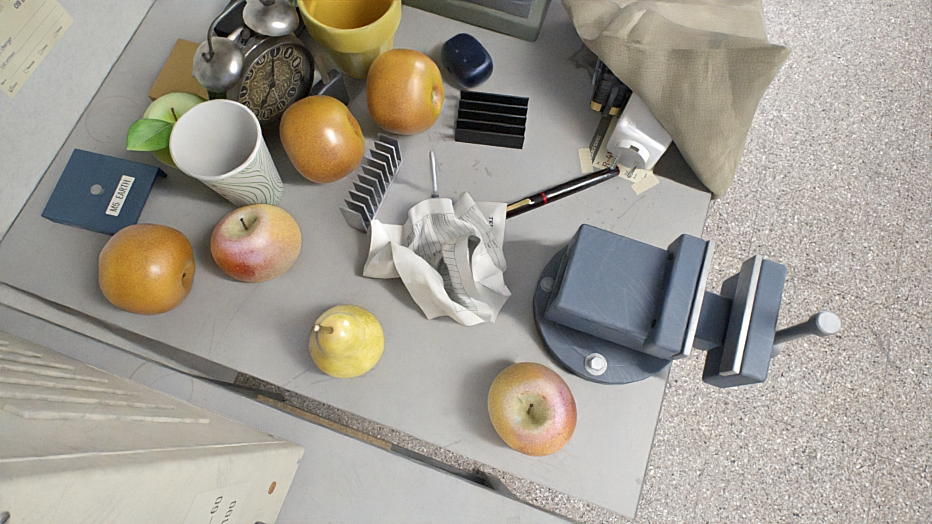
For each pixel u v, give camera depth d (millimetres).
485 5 605
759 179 1568
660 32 489
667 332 414
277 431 503
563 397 447
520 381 456
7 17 492
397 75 516
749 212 1538
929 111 1633
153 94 588
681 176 579
